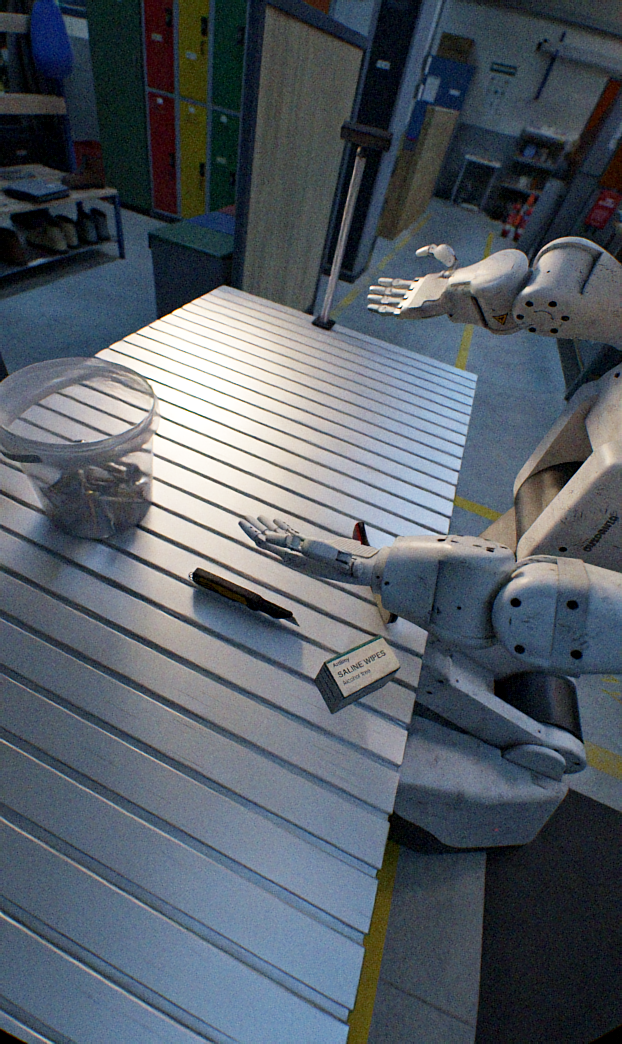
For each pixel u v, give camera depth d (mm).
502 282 562
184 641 558
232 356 1084
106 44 3288
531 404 2848
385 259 4564
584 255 529
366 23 2718
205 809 439
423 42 2890
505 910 999
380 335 3155
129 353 1007
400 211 4949
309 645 587
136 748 475
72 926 365
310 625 608
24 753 443
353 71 2049
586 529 484
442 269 4717
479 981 912
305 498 792
